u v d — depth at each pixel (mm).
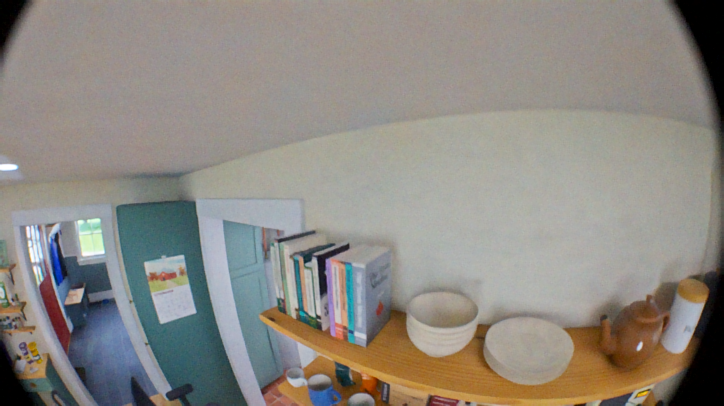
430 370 330
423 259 537
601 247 283
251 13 148
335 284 457
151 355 1225
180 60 189
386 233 592
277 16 159
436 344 329
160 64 180
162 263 1116
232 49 198
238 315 1626
